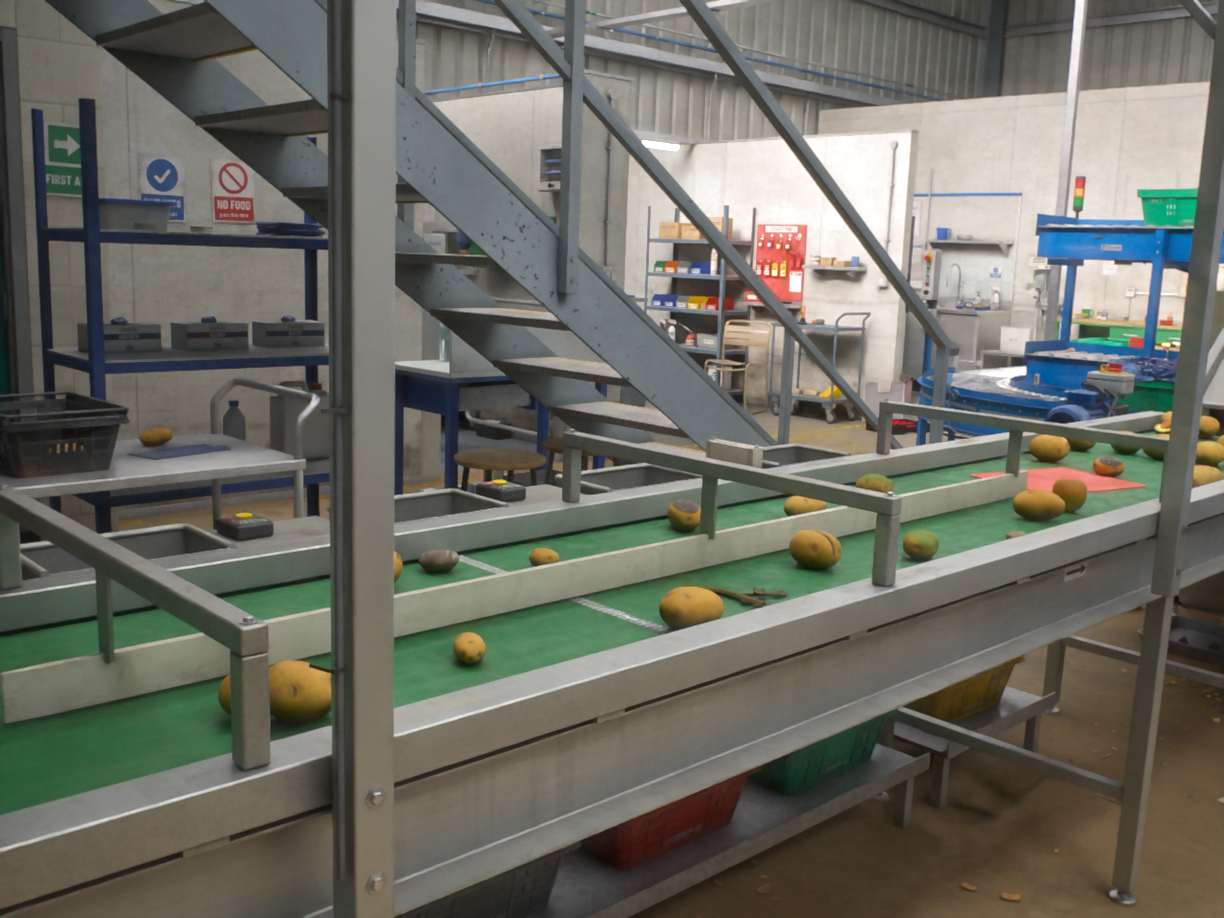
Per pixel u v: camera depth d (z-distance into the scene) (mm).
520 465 3815
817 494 1674
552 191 7716
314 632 1384
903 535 2144
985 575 1770
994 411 6432
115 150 5276
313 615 1380
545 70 11187
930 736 2928
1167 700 3679
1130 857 2454
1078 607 2149
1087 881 2564
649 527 2133
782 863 2598
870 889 2502
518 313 3904
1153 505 2251
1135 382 5842
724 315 10659
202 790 937
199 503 5803
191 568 1584
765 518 2243
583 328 3569
